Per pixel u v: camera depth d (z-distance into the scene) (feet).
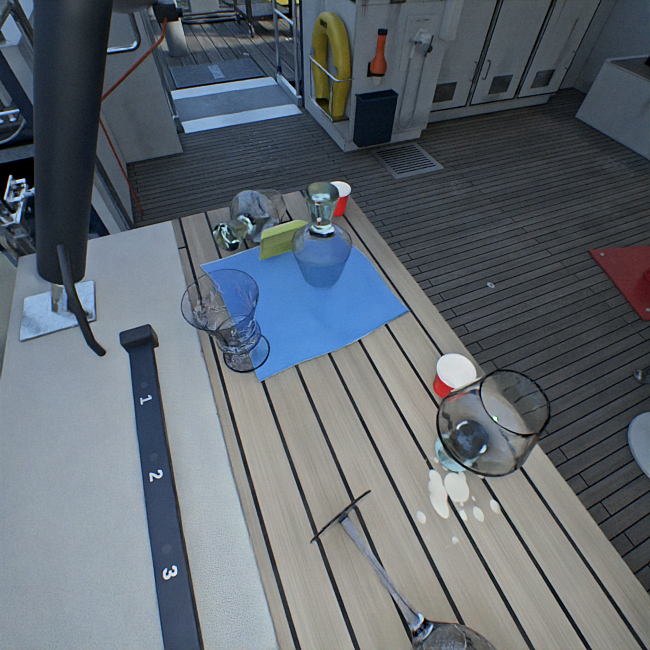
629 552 3.560
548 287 5.791
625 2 9.155
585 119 9.560
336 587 1.134
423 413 1.499
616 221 6.923
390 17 6.226
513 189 7.482
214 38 13.219
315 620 1.082
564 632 1.070
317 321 1.769
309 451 1.395
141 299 1.837
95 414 1.462
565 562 1.183
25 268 1.955
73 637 1.036
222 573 1.149
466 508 1.282
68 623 1.056
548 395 4.624
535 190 7.486
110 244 2.085
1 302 1.986
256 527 1.233
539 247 6.382
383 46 6.310
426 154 8.231
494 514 1.272
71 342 1.670
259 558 1.178
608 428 4.365
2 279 2.062
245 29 13.982
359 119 7.261
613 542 3.615
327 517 1.257
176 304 1.822
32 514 1.233
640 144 8.540
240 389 1.547
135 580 1.130
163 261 2.007
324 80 7.616
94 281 1.885
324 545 1.205
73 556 1.162
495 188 7.484
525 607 1.108
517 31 7.965
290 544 1.204
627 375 4.826
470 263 6.083
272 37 13.386
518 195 7.353
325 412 1.493
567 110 10.047
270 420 1.467
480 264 6.075
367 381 1.584
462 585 1.143
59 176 1.208
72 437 1.402
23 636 1.031
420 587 1.138
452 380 1.577
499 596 1.125
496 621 1.086
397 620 1.086
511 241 6.460
